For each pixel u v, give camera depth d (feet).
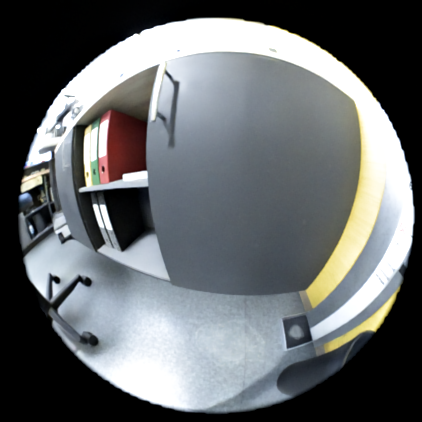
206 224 0.895
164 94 0.506
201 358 0.635
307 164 0.615
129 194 1.832
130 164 1.438
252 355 0.647
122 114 0.897
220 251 0.986
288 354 0.533
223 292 1.262
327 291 0.815
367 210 0.471
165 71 0.342
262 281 1.111
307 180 0.660
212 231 0.914
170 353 0.635
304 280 1.076
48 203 1.370
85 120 0.625
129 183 0.933
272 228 0.844
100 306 0.842
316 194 0.685
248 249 0.947
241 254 0.976
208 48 0.258
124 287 1.337
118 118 0.867
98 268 1.469
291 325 0.905
